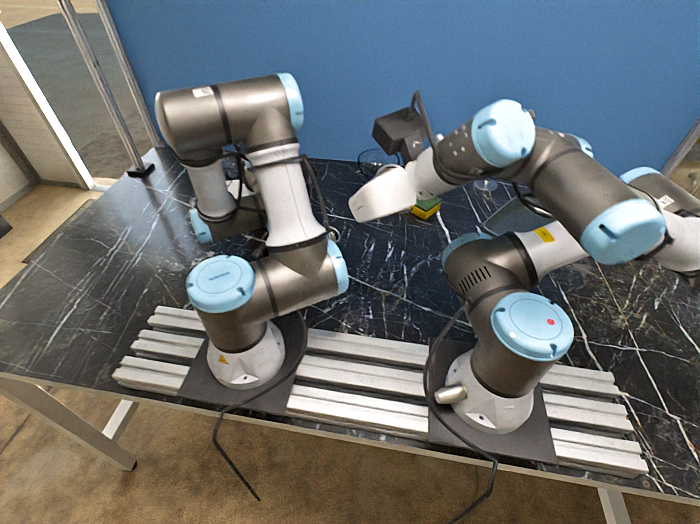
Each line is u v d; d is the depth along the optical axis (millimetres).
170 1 925
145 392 629
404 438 574
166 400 619
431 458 1287
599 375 604
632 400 615
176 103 417
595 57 853
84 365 665
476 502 525
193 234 918
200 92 427
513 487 1223
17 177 2358
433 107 999
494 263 505
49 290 791
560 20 815
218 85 439
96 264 846
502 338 428
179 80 1070
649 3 768
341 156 1157
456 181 429
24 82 1955
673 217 366
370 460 1283
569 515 1168
